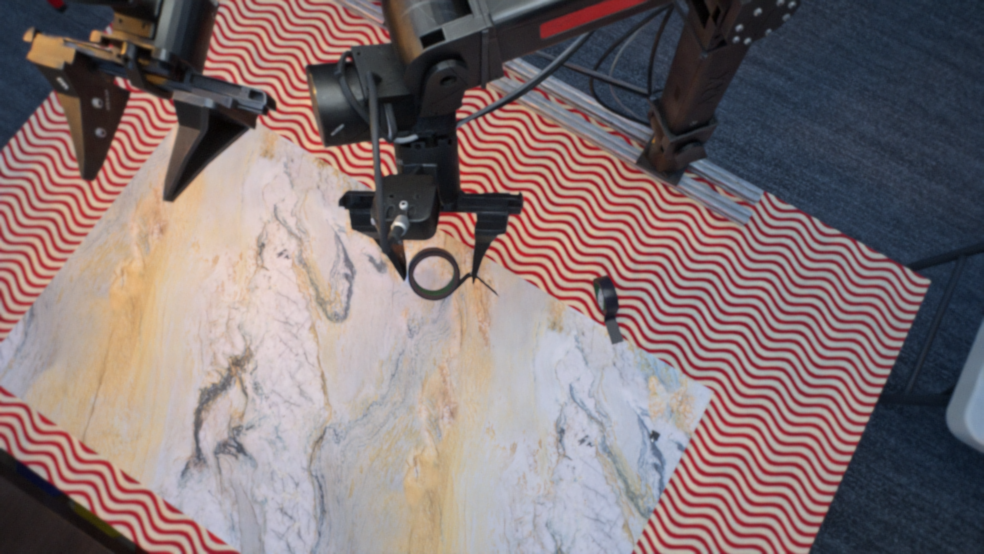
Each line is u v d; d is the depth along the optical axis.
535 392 0.723
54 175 0.788
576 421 0.716
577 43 0.464
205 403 0.720
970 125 1.728
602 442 0.710
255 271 0.756
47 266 0.760
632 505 0.694
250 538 0.686
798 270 0.761
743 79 1.759
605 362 0.731
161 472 0.702
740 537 0.690
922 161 1.702
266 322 0.742
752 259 0.764
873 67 1.769
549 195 0.783
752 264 0.763
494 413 0.718
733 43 0.417
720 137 1.718
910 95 1.749
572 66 0.507
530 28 0.345
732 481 0.703
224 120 0.394
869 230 1.656
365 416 0.716
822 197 1.677
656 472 0.703
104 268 0.757
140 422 0.714
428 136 0.421
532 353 0.734
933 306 1.608
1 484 0.746
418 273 0.756
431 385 0.725
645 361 0.732
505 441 0.710
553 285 0.756
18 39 1.785
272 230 0.769
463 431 0.713
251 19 0.841
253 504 0.694
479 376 0.727
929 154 1.707
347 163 0.793
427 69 0.347
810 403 0.724
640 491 0.698
